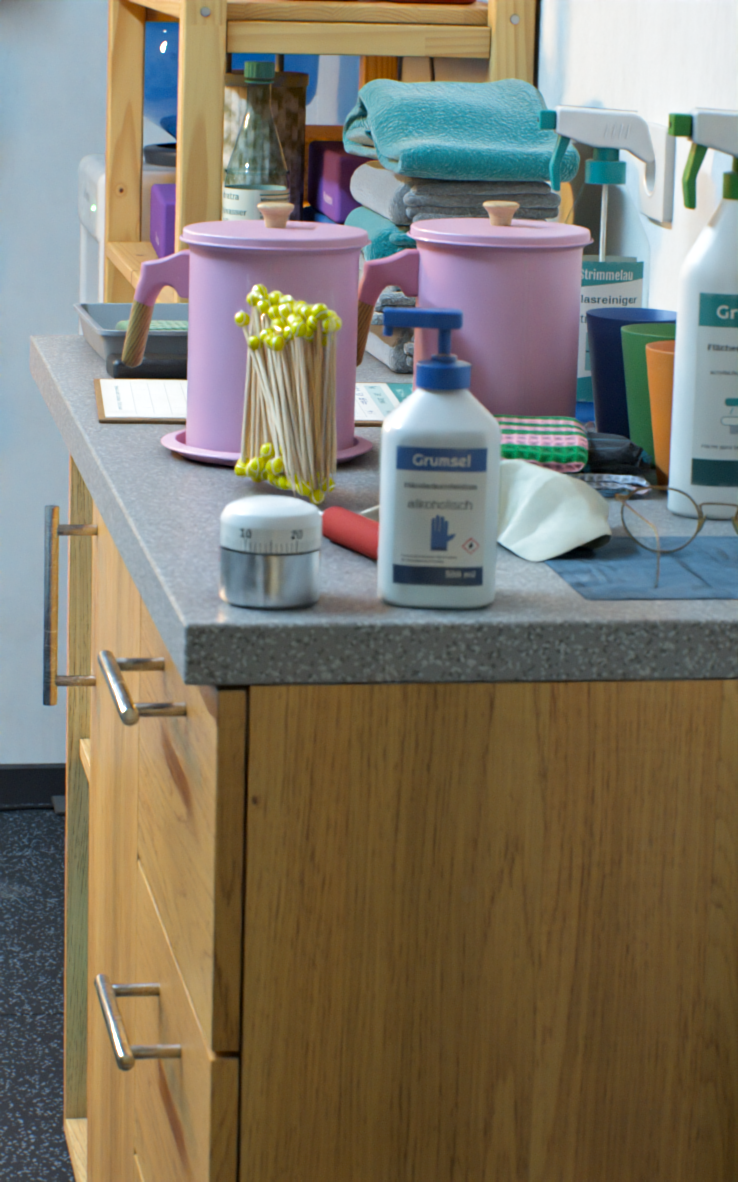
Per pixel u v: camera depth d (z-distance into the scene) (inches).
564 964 81.36
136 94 160.01
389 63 161.82
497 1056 81.56
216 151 130.98
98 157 171.94
